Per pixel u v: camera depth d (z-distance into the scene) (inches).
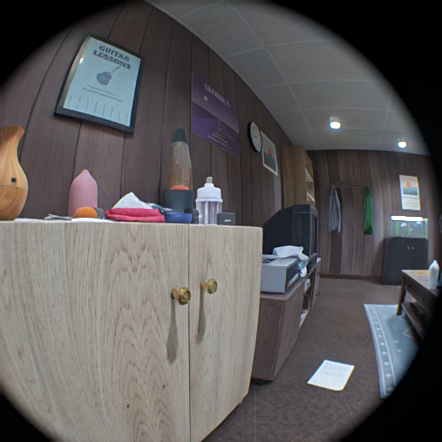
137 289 13.87
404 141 76.63
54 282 9.38
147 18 30.43
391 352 34.98
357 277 122.40
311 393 31.90
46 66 18.12
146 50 32.59
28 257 8.25
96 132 27.86
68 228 10.06
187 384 18.24
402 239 89.86
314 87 65.50
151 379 14.59
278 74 62.64
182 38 40.80
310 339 56.03
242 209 66.19
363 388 27.23
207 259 20.18
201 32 43.93
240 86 67.59
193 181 46.84
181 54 41.15
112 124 29.12
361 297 86.07
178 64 40.67
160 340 15.51
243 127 67.69
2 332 6.59
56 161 23.48
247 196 69.12
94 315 11.24
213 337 21.57
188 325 18.39
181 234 17.24
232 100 61.85
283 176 102.80
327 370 38.45
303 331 62.27
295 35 38.57
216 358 22.34
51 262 9.29
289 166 100.61
